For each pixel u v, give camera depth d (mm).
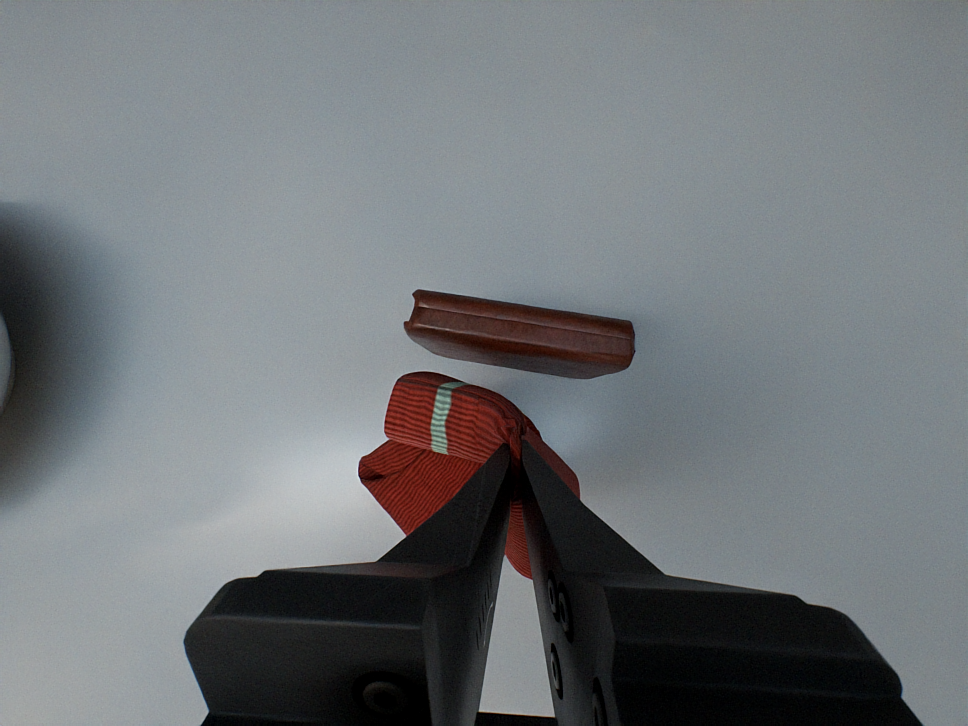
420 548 71
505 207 289
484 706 235
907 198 285
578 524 77
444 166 296
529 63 309
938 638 237
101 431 266
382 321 276
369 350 273
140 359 274
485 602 80
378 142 300
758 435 259
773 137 295
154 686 240
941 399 261
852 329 270
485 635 83
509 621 243
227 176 297
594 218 287
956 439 257
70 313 281
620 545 71
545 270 280
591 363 185
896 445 257
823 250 280
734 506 252
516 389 267
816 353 268
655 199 288
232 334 276
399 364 271
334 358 272
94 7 325
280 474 260
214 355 274
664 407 263
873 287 275
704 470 256
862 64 305
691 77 305
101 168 300
